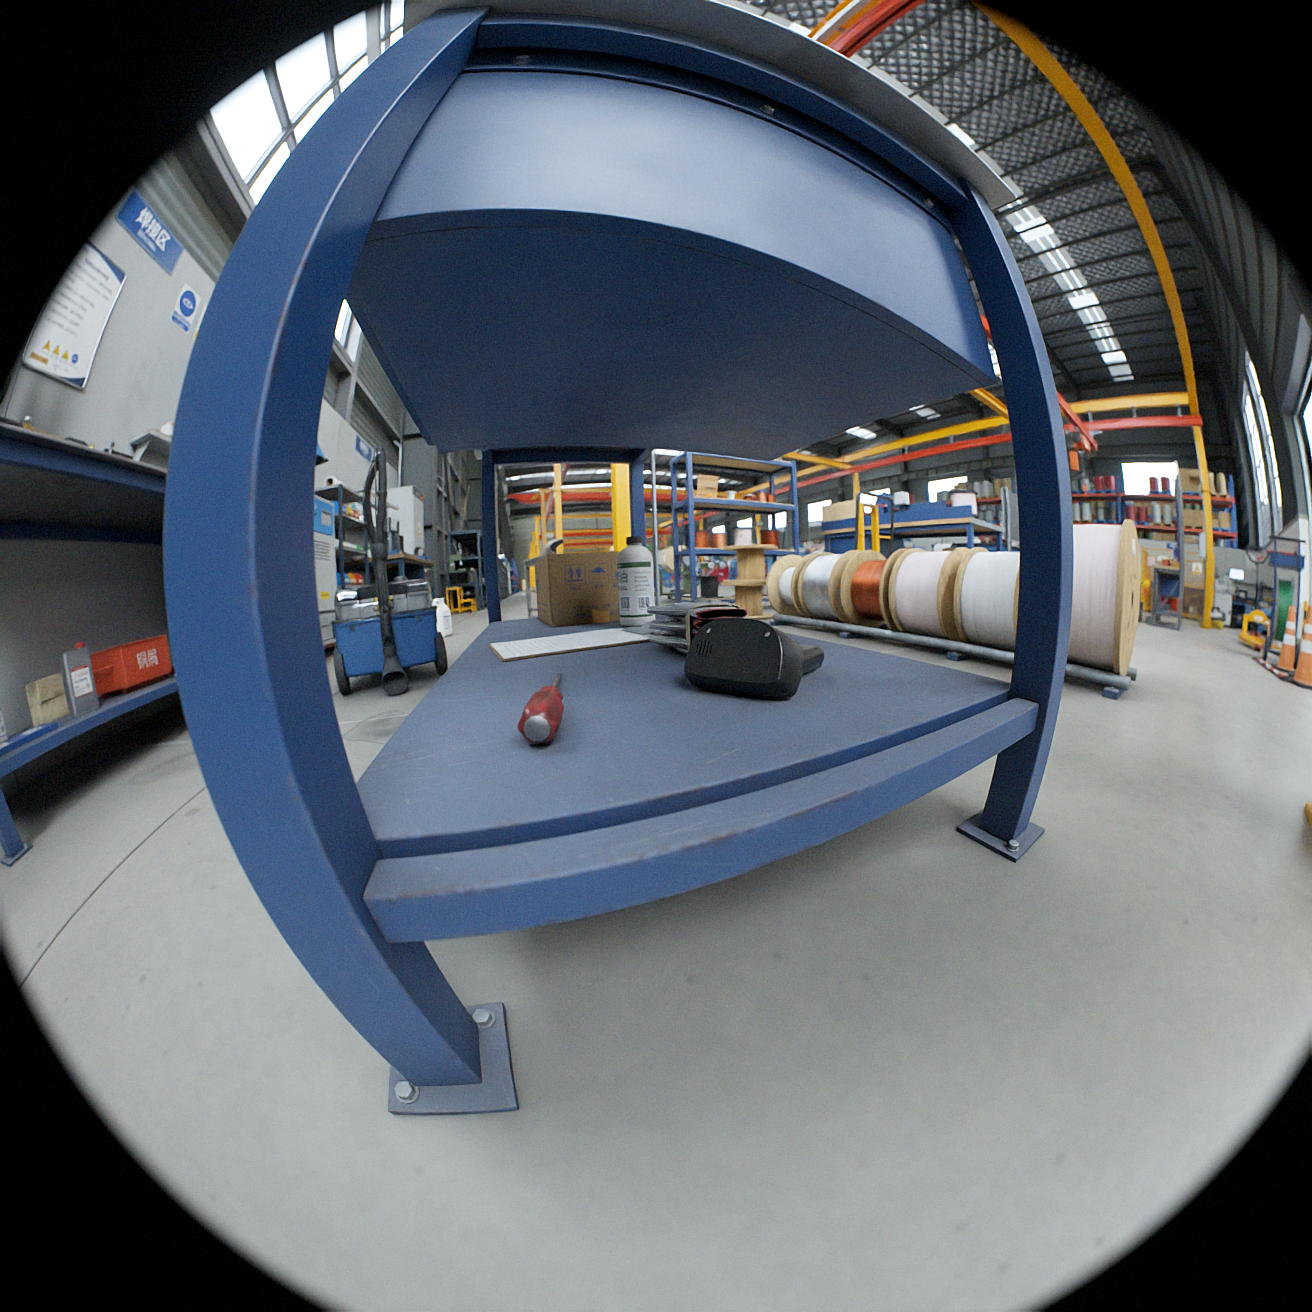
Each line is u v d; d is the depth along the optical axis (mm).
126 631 617
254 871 90
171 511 58
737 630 374
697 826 187
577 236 146
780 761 241
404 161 68
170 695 916
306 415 96
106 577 464
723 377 363
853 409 423
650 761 250
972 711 319
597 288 203
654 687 424
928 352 259
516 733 301
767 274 191
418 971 146
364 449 3463
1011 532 3639
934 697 344
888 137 125
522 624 1226
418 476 5244
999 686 364
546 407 407
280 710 94
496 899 143
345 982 110
